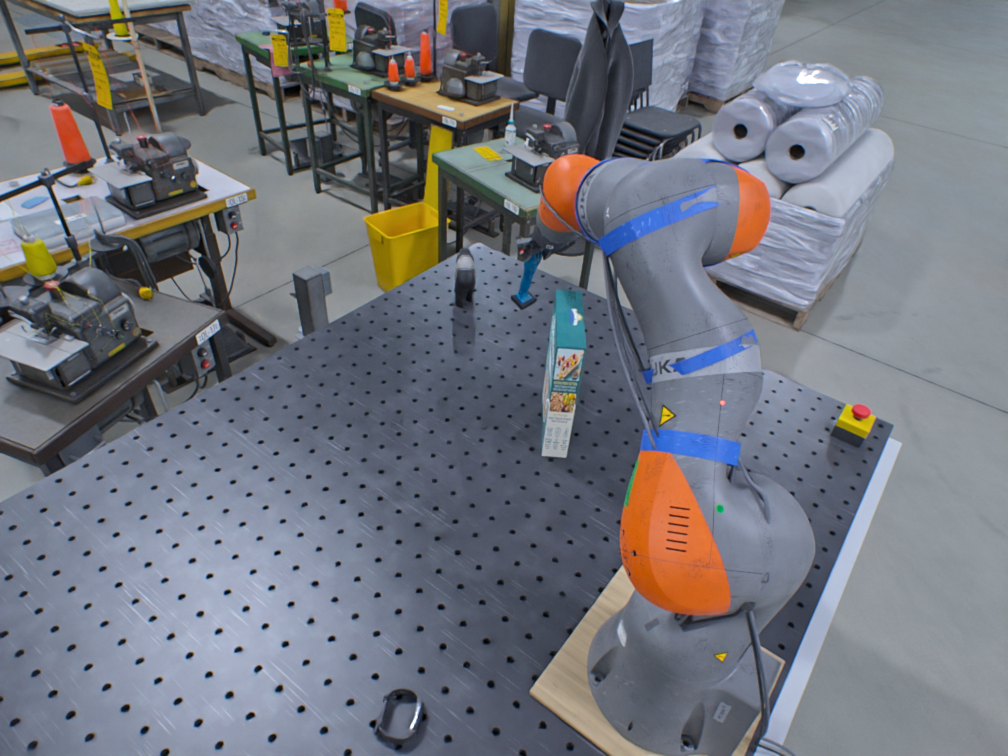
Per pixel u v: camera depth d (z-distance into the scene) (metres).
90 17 4.150
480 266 2.010
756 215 0.815
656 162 0.806
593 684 1.028
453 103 3.421
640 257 0.789
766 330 3.408
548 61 3.910
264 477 1.316
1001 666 2.065
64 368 1.520
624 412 1.551
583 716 1.000
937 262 4.155
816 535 1.316
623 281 0.829
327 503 1.279
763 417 1.578
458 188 3.481
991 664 2.067
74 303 1.560
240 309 3.179
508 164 2.864
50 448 1.463
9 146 4.354
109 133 4.649
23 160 4.214
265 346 2.979
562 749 0.971
